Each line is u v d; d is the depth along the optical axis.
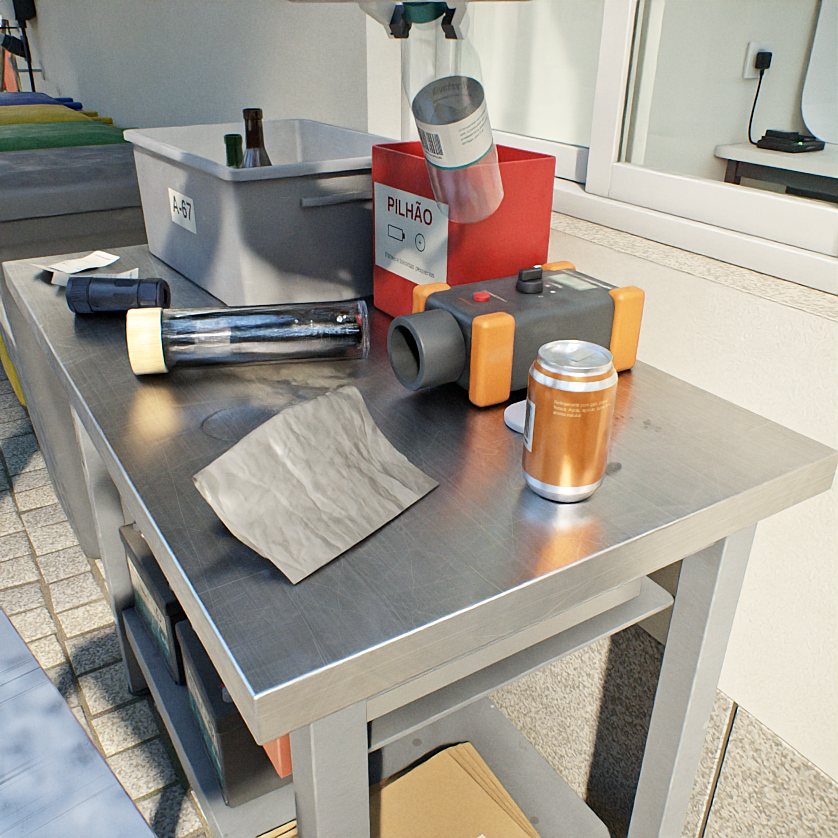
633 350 0.850
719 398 0.804
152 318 0.804
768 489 0.665
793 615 0.801
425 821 1.049
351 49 1.273
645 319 0.877
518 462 0.684
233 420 0.747
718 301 0.790
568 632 0.774
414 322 0.756
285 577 0.542
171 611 1.216
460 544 0.578
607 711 1.105
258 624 0.500
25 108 2.444
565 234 0.953
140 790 1.365
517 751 1.184
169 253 1.169
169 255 1.171
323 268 1.016
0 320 1.773
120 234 1.598
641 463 0.686
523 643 0.727
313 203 0.964
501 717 1.241
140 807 1.334
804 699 0.814
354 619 0.506
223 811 1.089
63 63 3.179
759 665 0.854
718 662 0.830
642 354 0.893
